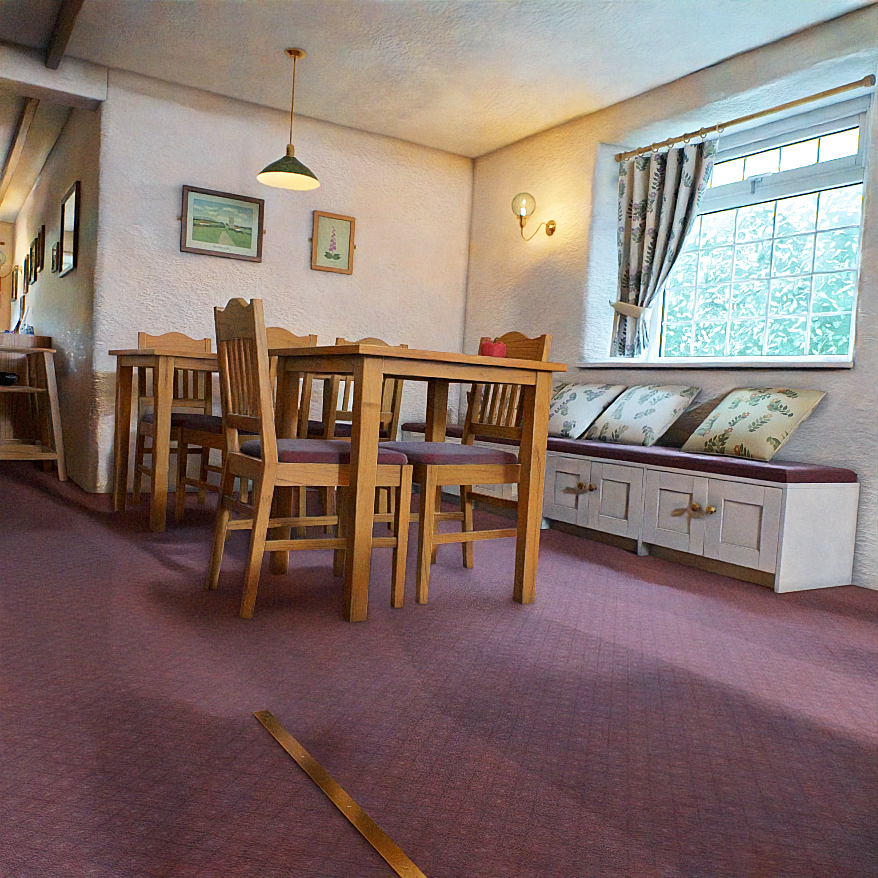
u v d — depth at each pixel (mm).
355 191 4912
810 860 1132
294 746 1384
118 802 1174
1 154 6322
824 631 2365
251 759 1334
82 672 1679
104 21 3618
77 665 1718
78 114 4898
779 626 2391
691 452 3337
